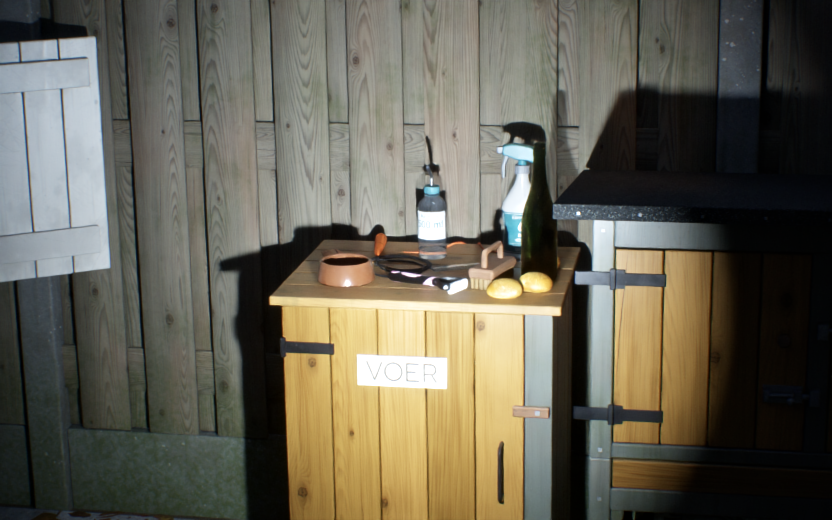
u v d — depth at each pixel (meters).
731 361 3.265
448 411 3.523
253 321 4.176
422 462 3.564
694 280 3.238
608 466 3.370
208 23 3.998
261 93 4.052
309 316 3.526
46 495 4.388
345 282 3.561
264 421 4.242
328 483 3.618
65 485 4.372
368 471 3.594
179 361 4.243
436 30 3.899
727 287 3.229
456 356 3.487
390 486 3.592
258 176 4.108
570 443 3.995
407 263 3.759
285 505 4.299
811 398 3.228
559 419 3.665
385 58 3.939
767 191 3.392
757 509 3.334
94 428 4.357
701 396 3.296
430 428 3.540
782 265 3.198
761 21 3.731
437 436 3.542
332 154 4.042
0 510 4.393
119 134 4.131
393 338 3.503
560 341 3.629
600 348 3.308
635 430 3.340
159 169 4.118
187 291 4.189
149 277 4.198
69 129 4.002
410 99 3.986
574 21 3.865
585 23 3.830
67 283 4.281
